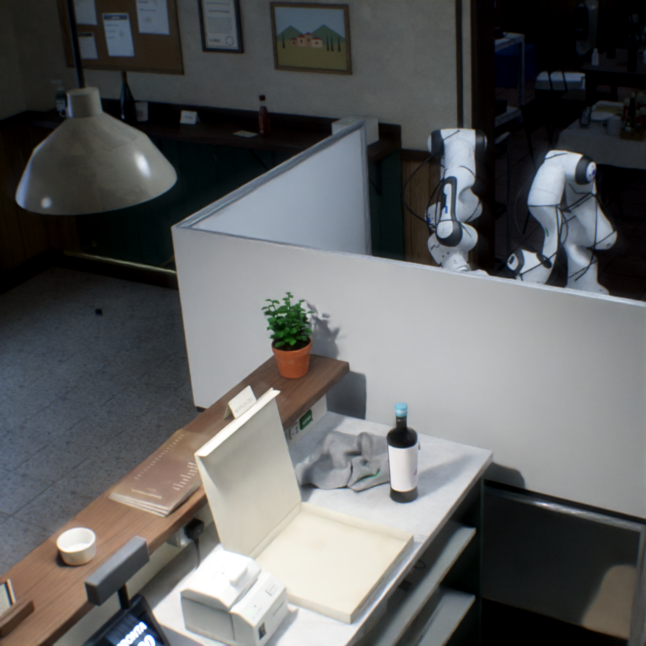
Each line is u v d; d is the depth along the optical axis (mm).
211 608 2358
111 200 1846
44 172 1862
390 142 5183
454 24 4844
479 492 3087
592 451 3003
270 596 2393
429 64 4992
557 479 3103
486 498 3993
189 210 6079
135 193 1866
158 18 5641
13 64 6268
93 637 2139
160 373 5498
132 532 2475
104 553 2409
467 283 2976
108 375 5510
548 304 2877
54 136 1894
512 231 6951
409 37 4983
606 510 3070
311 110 5426
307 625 2438
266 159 5659
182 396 5273
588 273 4026
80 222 6564
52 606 2252
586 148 6234
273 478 2710
